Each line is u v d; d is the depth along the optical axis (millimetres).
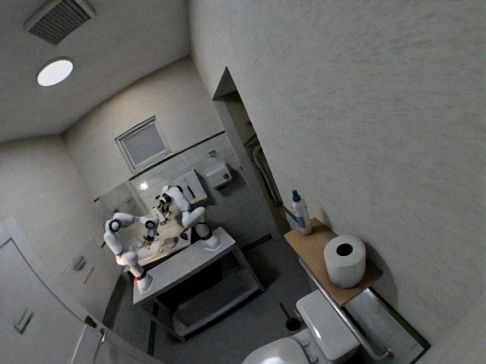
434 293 193
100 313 1116
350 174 386
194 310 1699
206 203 2380
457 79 89
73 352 520
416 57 127
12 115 620
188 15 999
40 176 1179
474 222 112
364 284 372
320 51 281
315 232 638
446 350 62
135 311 1690
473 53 51
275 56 430
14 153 847
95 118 1785
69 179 1656
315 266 505
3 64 251
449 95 109
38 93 735
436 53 98
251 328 1524
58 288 749
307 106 426
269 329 1448
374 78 210
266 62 491
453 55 78
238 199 2464
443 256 175
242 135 2168
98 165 1937
